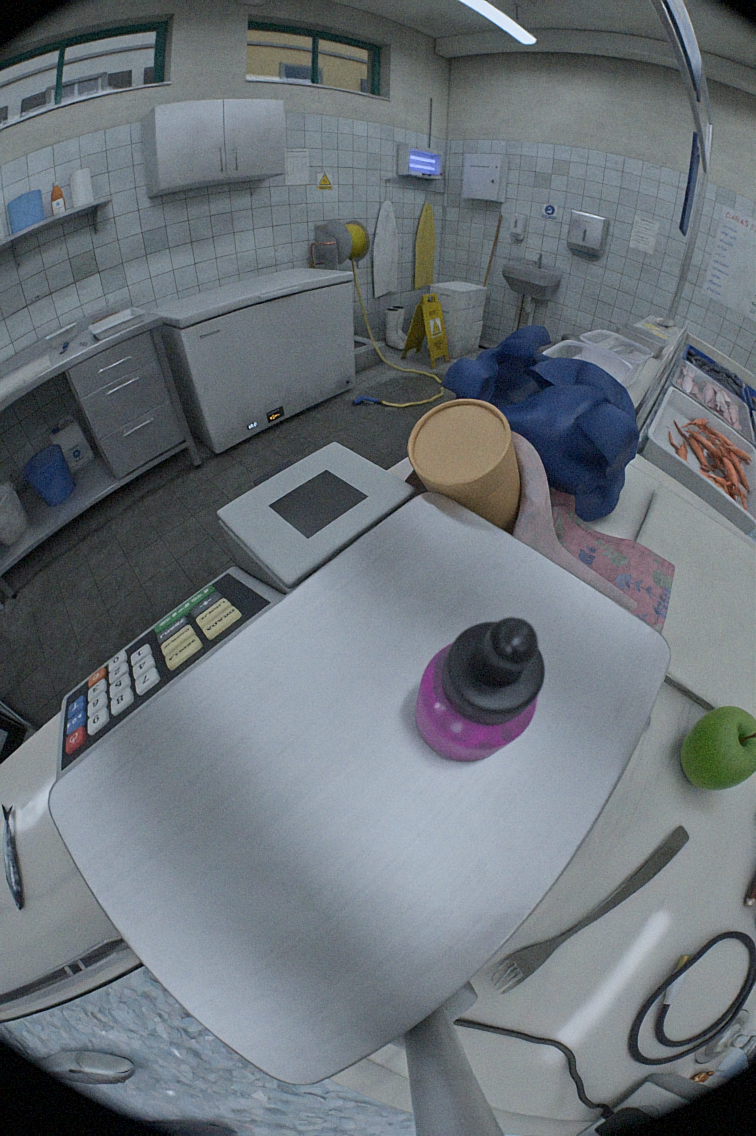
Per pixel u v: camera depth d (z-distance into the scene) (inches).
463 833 5.23
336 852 4.97
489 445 10.43
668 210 61.54
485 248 110.97
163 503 70.21
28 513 57.33
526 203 89.43
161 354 56.51
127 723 6.12
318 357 84.64
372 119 65.99
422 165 86.53
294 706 6.75
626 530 16.67
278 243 79.65
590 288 96.53
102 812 4.74
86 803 4.77
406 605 8.35
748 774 6.69
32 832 6.45
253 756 6.03
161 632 9.85
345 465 12.38
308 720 6.58
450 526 9.97
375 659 7.48
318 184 73.84
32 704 39.54
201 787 5.51
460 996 3.88
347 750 6.24
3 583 48.68
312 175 70.68
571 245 87.83
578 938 5.96
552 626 8.00
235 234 69.63
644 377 31.53
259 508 10.98
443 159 92.00
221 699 6.72
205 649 8.44
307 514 10.81
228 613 9.34
